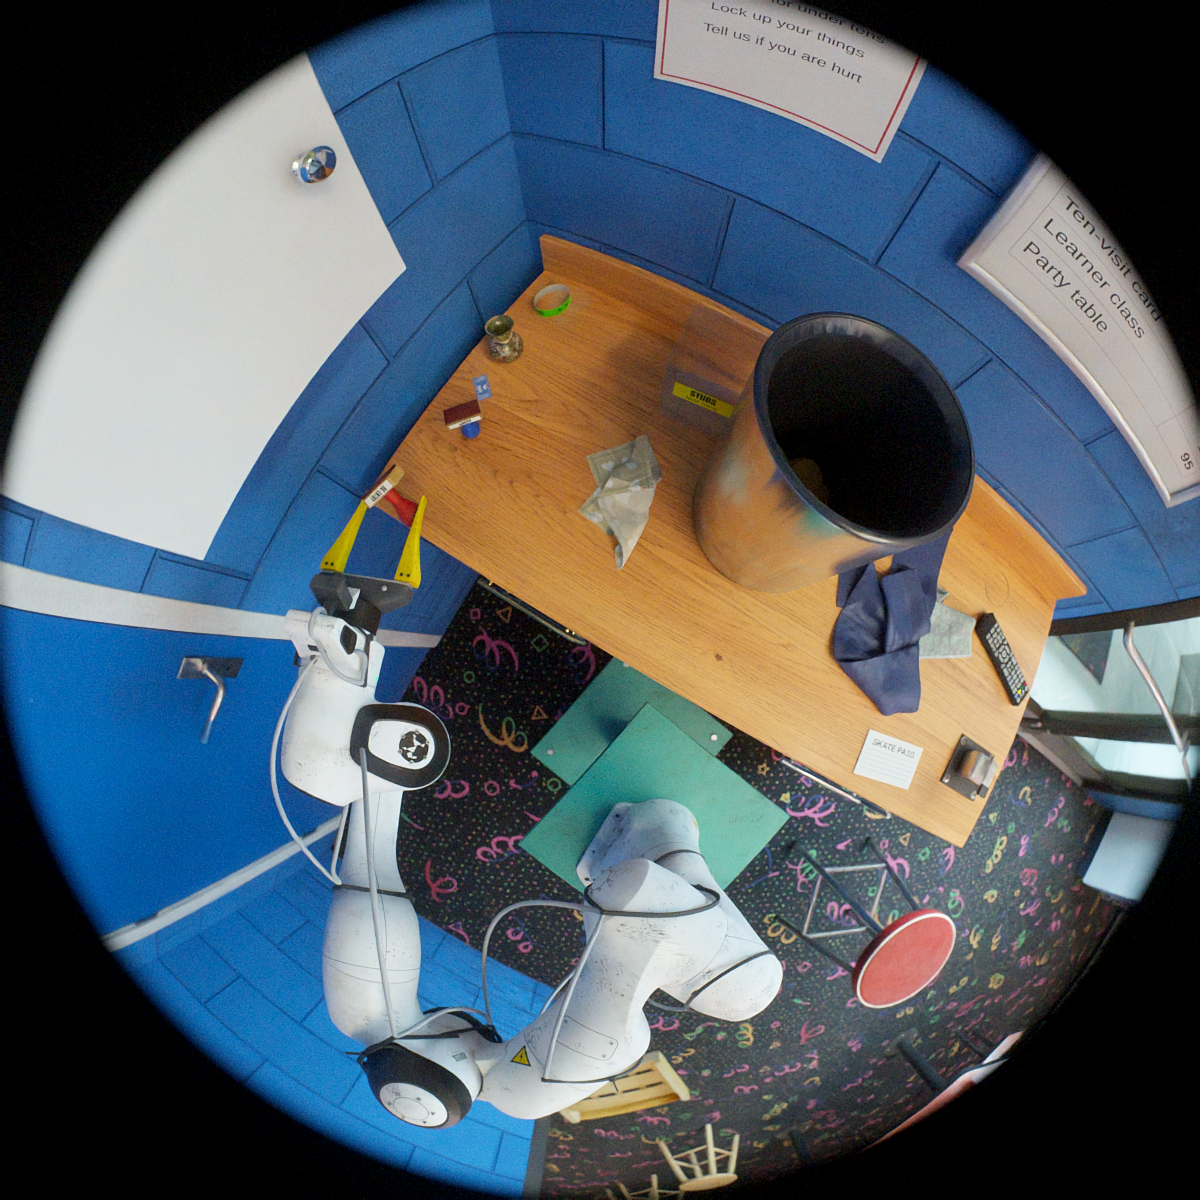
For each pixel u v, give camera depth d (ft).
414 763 1.386
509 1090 0.894
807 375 1.594
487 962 4.547
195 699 1.875
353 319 1.196
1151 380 0.736
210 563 1.625
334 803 1.245
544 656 5.213
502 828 4.941
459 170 1.547
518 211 2.126
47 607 0.773
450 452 2.401
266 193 0.620
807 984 4.574
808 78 0.783
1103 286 0.668
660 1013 4.549
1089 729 3.514
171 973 1.520
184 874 2.042
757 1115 4.079
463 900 4.799
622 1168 3.782
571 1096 0.895
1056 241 0.710
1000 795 4.899
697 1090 4.263
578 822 2.397
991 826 4.835
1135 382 0.833
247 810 2.762
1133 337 0.694
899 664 2.193
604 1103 4.209
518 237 2.306
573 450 2.399
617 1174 3.719
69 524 0.805
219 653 1.966
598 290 2.550
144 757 1.540
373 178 1.216
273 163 0.564
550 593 2.299
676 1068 4.364
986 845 4.793
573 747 5.038
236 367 0.899
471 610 5.281
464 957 4.422
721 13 0.610
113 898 1.188
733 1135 3.973
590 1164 3.820
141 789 1.537
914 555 2.320
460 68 1.014
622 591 2.300
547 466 2.387
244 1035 1.546
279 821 3.365
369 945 1.081
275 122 0.459
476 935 4.728
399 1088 0.724
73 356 0.389
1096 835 4.547
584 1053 0.975
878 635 2.260
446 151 1.392
